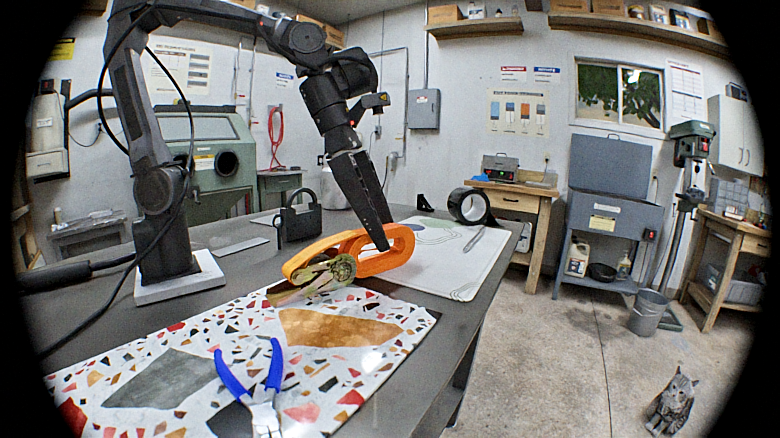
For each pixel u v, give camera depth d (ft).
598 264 6.501
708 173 4.420
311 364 0.691
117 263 1.030
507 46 7.023
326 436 0.468
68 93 2.956
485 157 7.174
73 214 3.725
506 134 7.756
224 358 0.652
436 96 8.363
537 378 3.788
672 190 5.250
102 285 0.874
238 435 0.423
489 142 8.101
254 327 0.823
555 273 7.561
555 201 7.375
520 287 7.158
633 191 5.877
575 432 2.581
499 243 1.840
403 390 0.631
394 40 8.924
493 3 6.798
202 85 6.231
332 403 0.562
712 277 4.134
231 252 1.467
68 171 3.417
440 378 0.674
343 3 8.156
